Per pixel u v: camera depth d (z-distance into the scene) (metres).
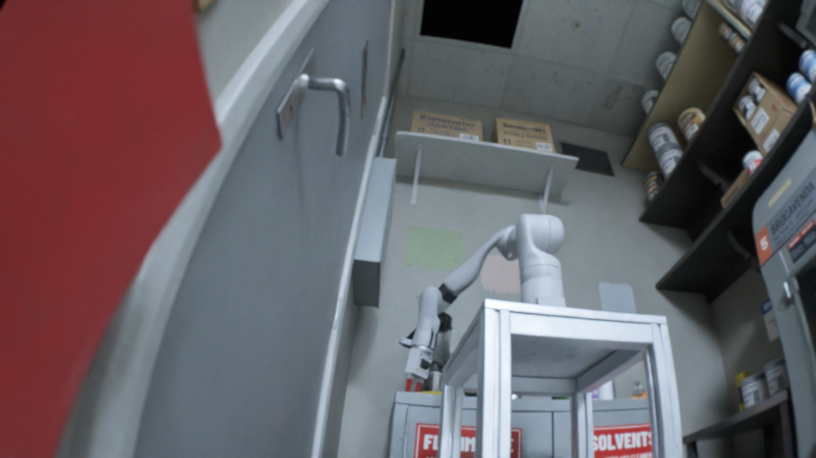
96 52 0.080
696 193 2.002
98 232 0.103
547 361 0.831
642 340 0.649
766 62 1.255
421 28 2.246
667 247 2.167
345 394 1.555
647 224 2.251
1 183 0.060
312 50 0.514
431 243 2.019
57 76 0.069
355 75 0.920
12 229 0.067
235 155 0.316
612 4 1.945
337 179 0.902
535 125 2.203
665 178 2.015
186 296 0.280
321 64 0.591
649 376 0.637
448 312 1.819
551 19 2.102
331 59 0.650
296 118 0.517
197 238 0.268
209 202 0.278
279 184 0.490
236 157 0.347
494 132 2.242
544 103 2.611
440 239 2.037
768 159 1.182
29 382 0.076
